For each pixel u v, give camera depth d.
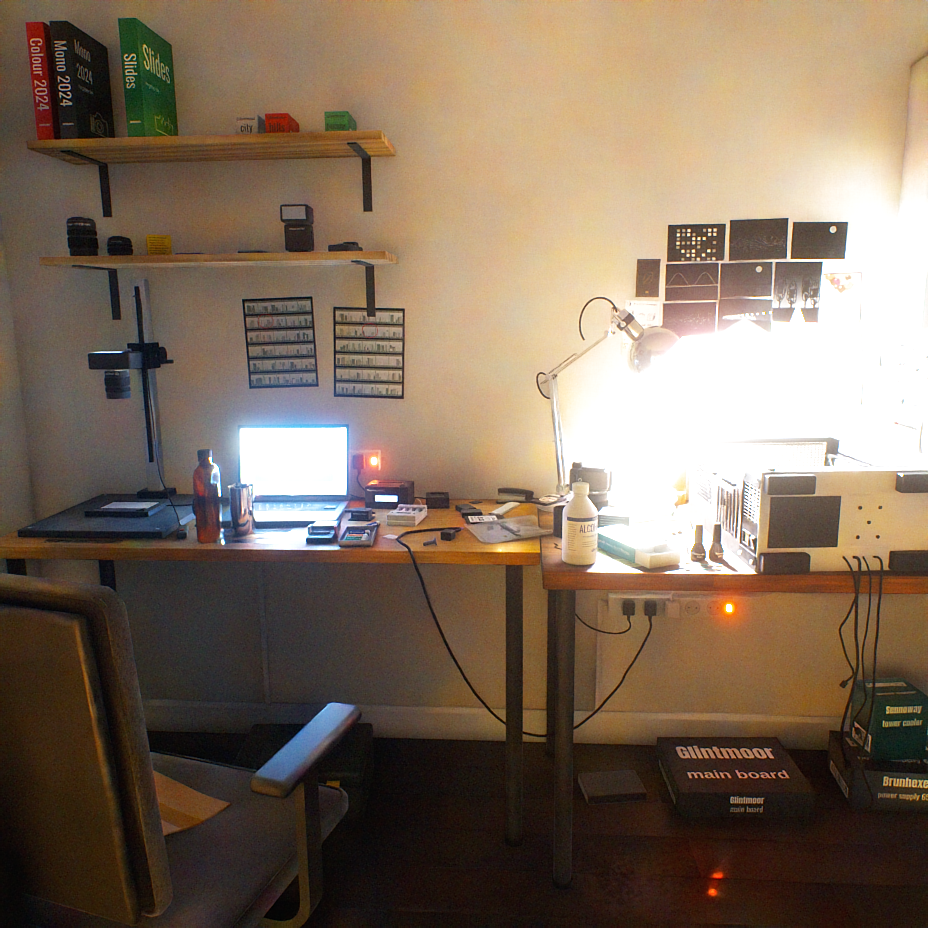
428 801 2.112
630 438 2.223
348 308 2.212
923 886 1.780
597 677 2.347
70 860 0.943
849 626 2.276
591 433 2.229
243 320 2.242
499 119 2.094
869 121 2.029
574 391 2.211
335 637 2.400
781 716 2.333
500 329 2.194
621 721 2.367
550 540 1.840
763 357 2.154
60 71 1.945
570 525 1.643
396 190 2.146
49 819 0.936
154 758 1.482
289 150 2.038
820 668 2.306
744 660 2.318
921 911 1.706
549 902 1.745
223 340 2.257
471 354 2.213
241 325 2.245
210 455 1.858
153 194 2.196
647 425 2.213
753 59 2.022
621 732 2.373
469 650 2.376
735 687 2.335
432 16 2.059
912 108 1.984
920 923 1.672
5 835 0.972
